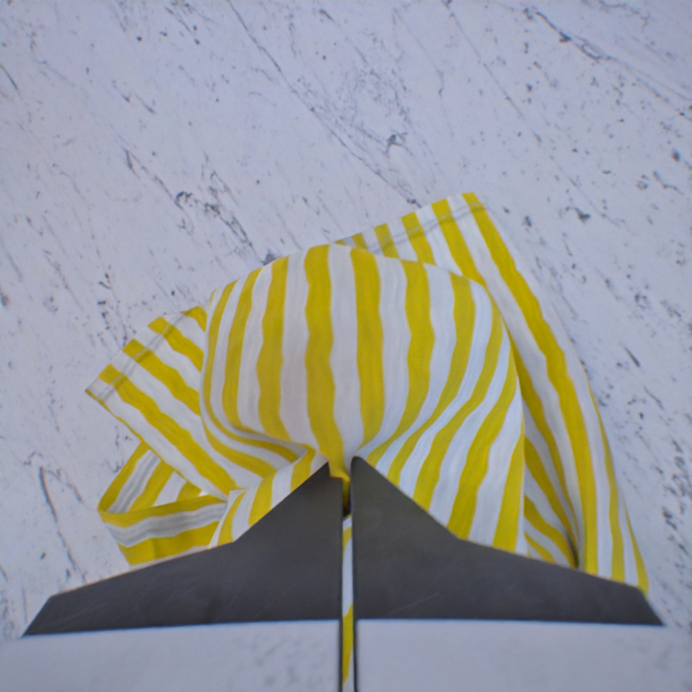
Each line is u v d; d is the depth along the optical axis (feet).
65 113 0.733
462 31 0.736
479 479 0.484
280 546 0.262
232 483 0.487
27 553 0.598
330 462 0.361
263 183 0.696
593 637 0.198
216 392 0.425
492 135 0.697
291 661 0.187
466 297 0.426
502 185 0.679
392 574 0.235
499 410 0.483
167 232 0.685
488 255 0.617
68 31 0.763
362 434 0.375
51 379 0.645
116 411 0.624
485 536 0.476
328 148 0.704
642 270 0.643
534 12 0.736
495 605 0.220
